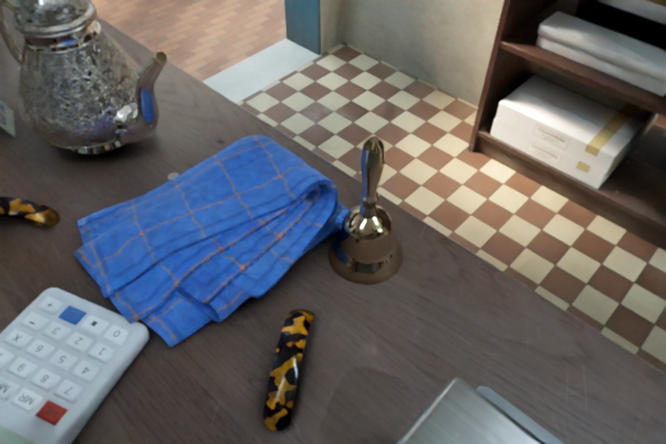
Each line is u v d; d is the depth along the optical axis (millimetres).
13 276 467
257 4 2745
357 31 2405
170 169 558
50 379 384
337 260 467
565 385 402
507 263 1645
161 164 563
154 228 460
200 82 664
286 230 470
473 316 442
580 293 1572
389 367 411
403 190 1853
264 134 597
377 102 2191
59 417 365
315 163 566
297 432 378
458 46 2080
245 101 2191
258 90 2240
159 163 564
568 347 423
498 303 451
